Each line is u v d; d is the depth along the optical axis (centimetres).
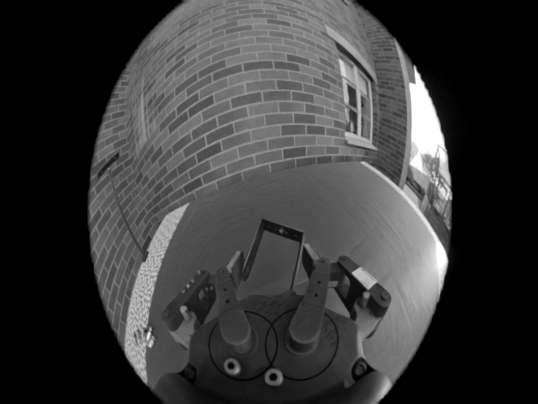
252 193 42.5
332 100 56.1
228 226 30.6
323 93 53.0
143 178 38.7
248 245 24.8
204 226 32.2
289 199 35.8
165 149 42.9
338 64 34.4
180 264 20.9
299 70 42.5
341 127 69.7
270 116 59.0
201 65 24.8
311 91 52.2
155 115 24.1
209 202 44.1
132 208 28.0
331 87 49.5
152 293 11.0
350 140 74.1
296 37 23.9
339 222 24.8
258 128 61.4
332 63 35.3
